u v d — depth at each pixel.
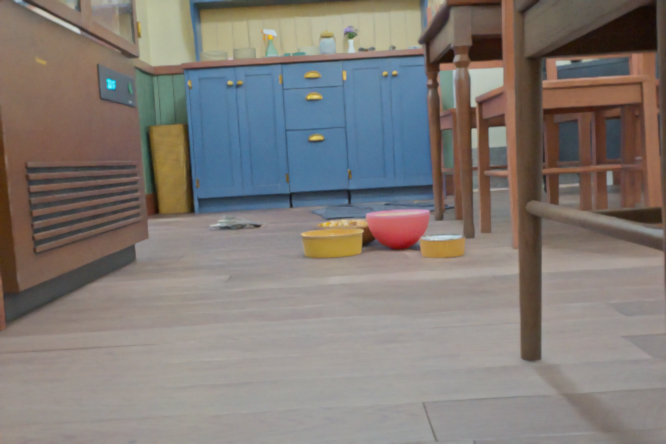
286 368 0.940
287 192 4.250
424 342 1.030
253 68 4.185
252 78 4.198
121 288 1.669
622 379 0.817
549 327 1.073
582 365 0.877
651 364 0.865
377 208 3.572
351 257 1.964
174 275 1.826
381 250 2.077
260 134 4.227
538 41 0.779
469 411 0.746
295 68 4.184
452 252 1.858
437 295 1.366
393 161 4.233
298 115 4.209
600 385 0.801
